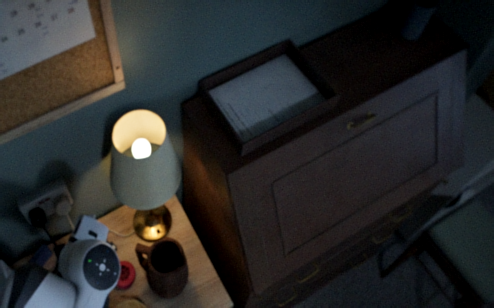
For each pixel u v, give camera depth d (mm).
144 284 1137
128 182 908
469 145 1449
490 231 1433
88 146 1006
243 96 1026
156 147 1153
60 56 759
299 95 1017
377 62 1065
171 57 919
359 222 1140
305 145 988
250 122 984
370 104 1023
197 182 1184
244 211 982
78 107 868
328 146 1015
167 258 1118
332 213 1091
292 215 1042
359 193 1105
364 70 1054
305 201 1043
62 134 930
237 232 1018
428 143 1144
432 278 1706
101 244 615
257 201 988
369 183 1107
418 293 1825
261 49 1056
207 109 1020
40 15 678
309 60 1025
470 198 2037
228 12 901
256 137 918
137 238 1206
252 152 949
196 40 918
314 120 984
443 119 1137
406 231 1930
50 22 697
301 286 1460
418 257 1750
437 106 1108
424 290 1829
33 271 591
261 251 1041
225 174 925
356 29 1131
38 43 715
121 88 889
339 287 1862
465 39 1145
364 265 1904
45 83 788
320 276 1523
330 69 1062
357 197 1107
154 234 1190
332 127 1001
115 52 807
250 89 1036
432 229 1457
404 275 1869
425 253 1913
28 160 937
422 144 1137
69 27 722
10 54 704
